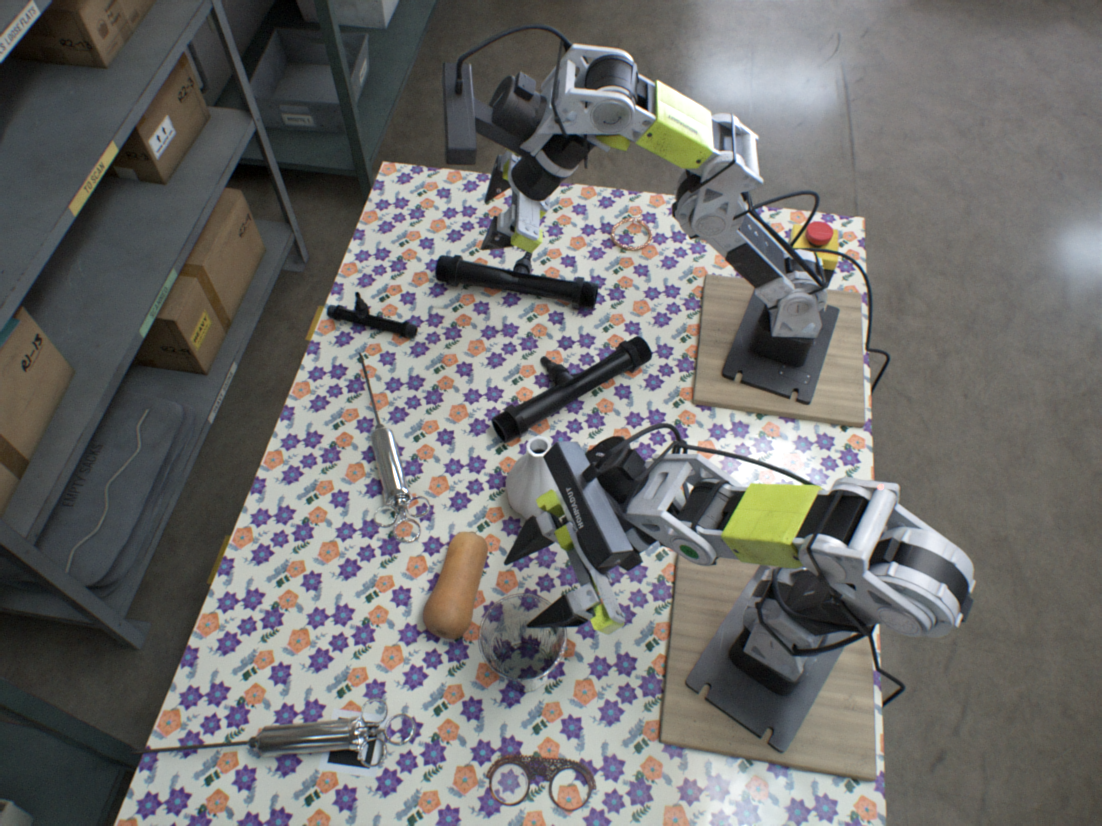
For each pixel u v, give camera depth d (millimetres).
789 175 2691
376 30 2860
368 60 2718
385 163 1503
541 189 991
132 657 1885
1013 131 2793
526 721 989
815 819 930
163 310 1957
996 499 2073
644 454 1180
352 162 2511
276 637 1046
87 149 1546
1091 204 2610
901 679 1843
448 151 887
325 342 1290
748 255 1068
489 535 1116
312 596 1073
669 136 921
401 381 1250
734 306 1302
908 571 700
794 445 1185
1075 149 2743
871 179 2678
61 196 1481
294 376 2291
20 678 1862
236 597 1074
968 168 2701
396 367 1264
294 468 1173
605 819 933
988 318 2375
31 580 1771
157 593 1964
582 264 1370
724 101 2889
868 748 956
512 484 1085
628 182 2682
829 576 723
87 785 1595
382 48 2806
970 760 1753
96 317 1743
